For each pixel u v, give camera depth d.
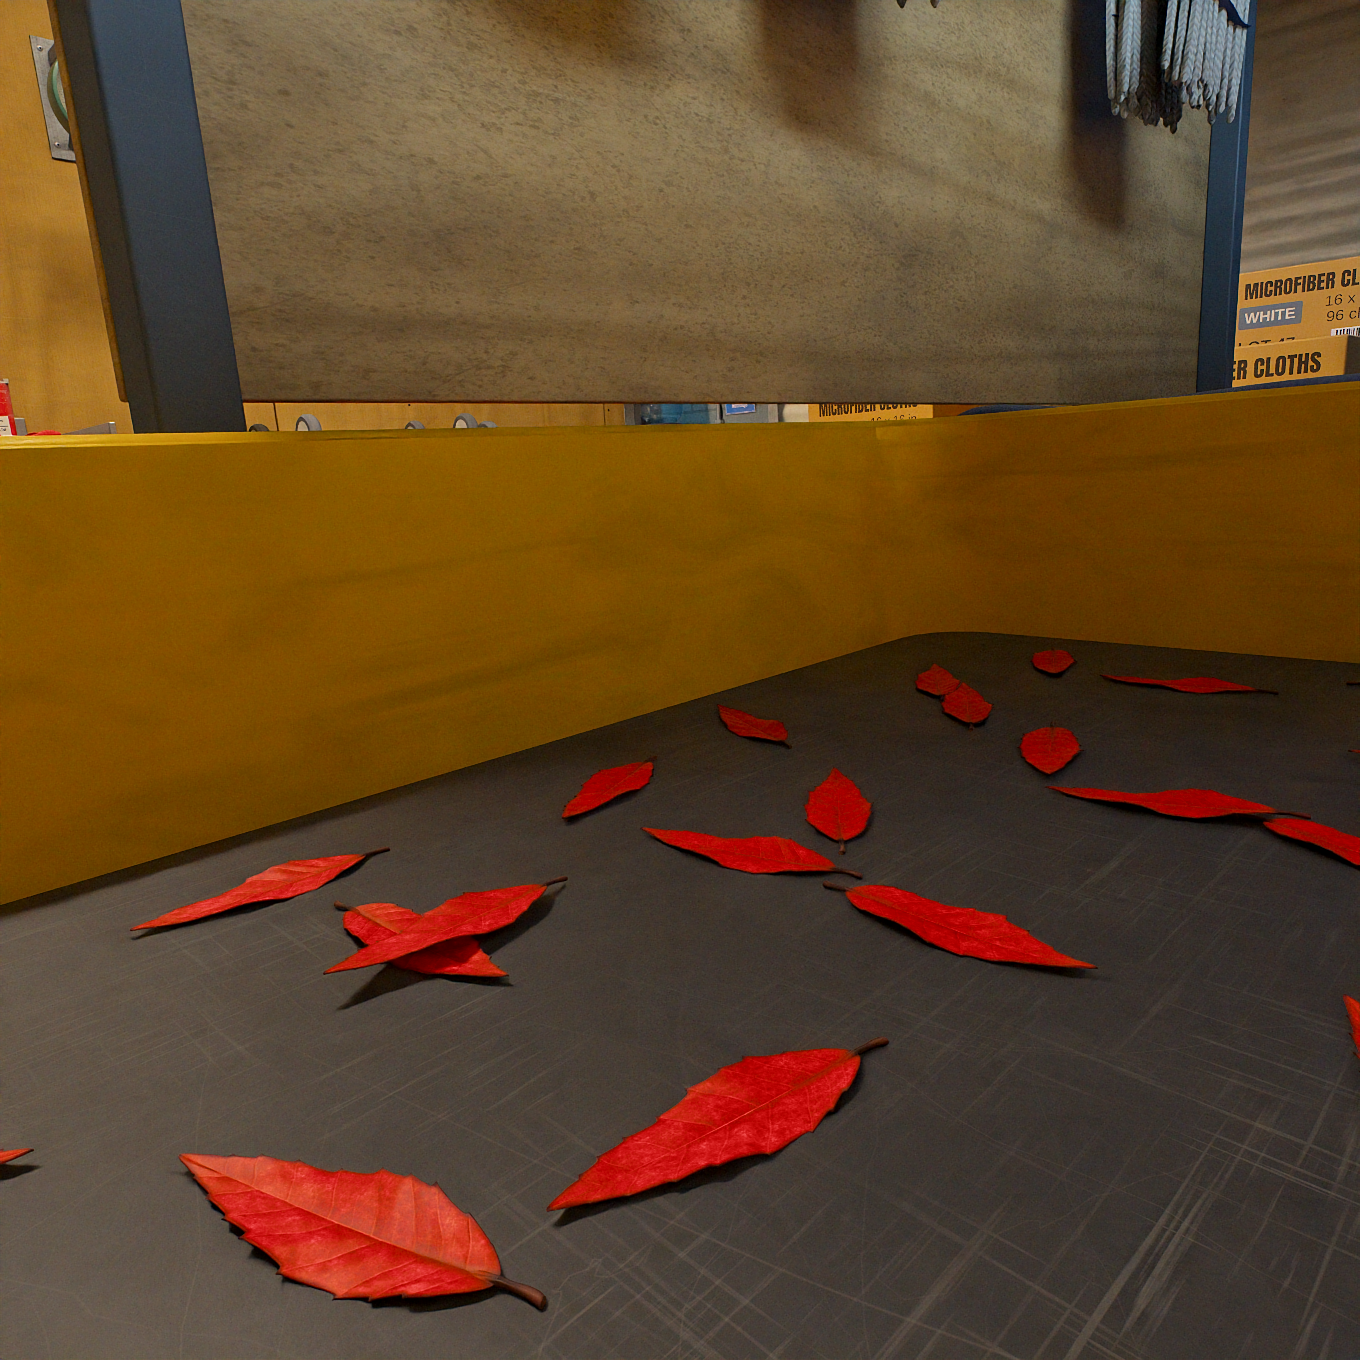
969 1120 0.197
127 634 0.390
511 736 0.525
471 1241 0.172
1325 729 0.439
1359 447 0.574
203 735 0.413
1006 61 0.976
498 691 0.517
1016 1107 0.200
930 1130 0.195
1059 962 0.251
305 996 0.261
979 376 1.011
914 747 0.449
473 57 0.565
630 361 0.676
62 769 0.377
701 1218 0.176
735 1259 0.166
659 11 0.657
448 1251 0.170
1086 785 0.386
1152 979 0.245
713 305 0.726
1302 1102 0.197
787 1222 0.174
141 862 0.399
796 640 0.692
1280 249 3.112
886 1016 0.236
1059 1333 0.149
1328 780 0.375
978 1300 0.155
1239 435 0.617
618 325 0.664
